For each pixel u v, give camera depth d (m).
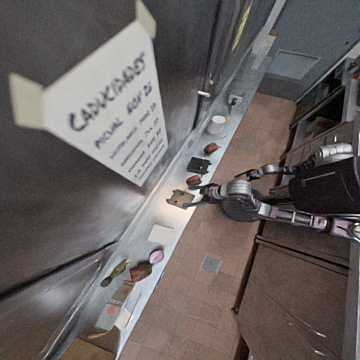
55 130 0.116
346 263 0.674
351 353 0.514
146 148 0.292
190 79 0.319
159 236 0.599
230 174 1.745
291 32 1.568
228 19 0.319
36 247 0.162
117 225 0.372
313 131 1.729
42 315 0.235
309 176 0.584
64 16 0.088
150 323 1.185
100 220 0.270
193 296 1.265
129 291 0.502
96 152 0.170
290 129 2.053
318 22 1.444
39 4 0.077
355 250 0.652
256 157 1.852
